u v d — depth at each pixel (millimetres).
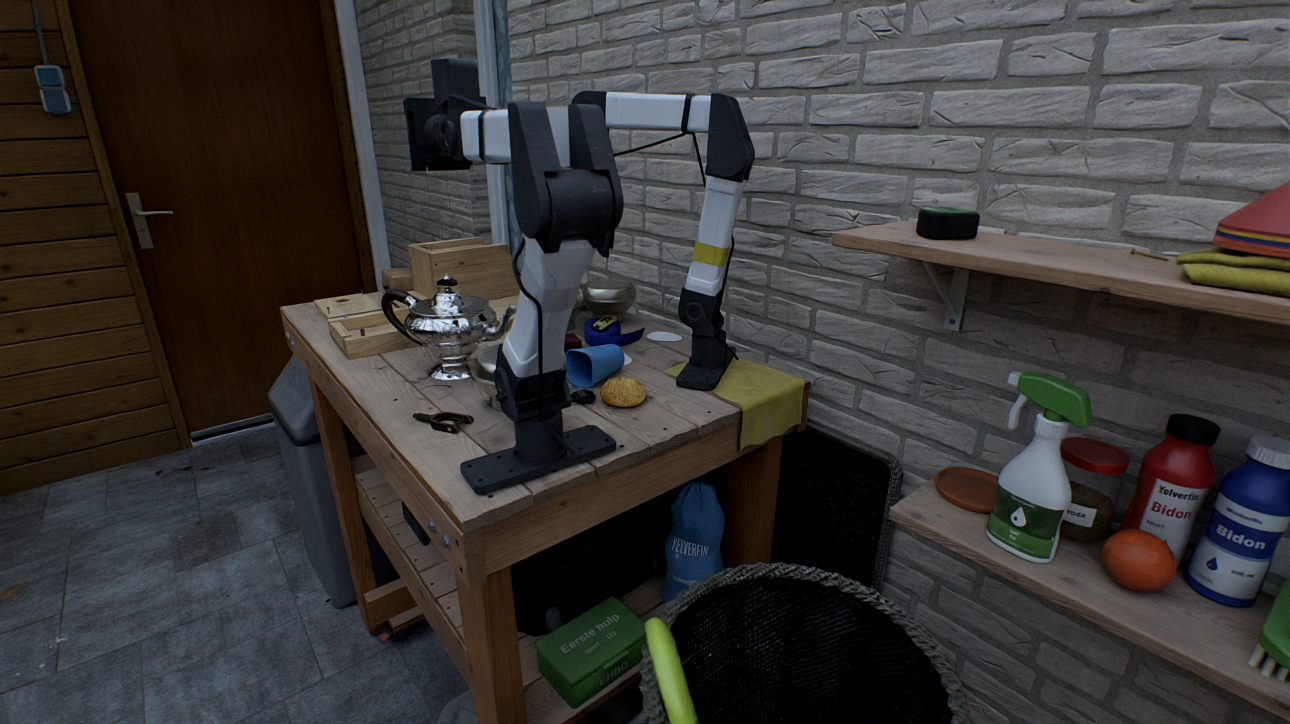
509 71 2011
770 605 784
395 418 909
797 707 830
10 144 2154
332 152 2902
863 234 820
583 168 586
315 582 1990
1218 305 541
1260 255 547
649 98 955
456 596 1183
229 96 2580
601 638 1011
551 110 579
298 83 2731
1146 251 730
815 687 805
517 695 858
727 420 947
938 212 774
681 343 1248
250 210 2748
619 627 1034
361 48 2779
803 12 1013
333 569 1813
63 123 2237
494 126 641
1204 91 658
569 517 796
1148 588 682
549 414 754
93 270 2419
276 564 2069
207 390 2833
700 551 1096
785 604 787
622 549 1146
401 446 833
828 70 1000
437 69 753
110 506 2367
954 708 581
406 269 1621
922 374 998
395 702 1575
